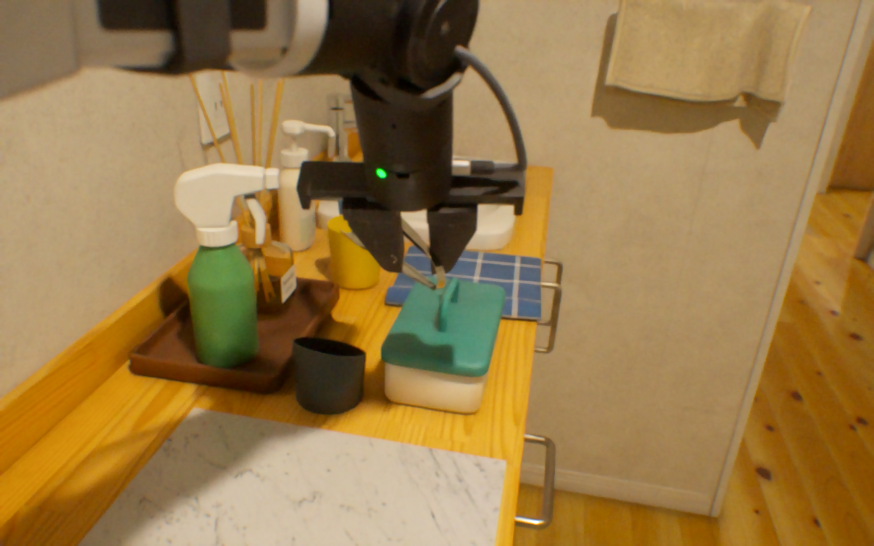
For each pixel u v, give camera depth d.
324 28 0.262
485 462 0.548
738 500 1.652
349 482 0.521
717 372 1.451
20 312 0.531
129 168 0.645
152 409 0.593
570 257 1.410
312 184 0.447
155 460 0.533
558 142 1.317
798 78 1.187
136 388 0.619
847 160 3.955
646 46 1.143
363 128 0.383
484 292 0.697
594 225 1.371
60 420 0.572
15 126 0.503
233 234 0.606
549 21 1.230
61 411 0.571
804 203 1.265
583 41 1.232
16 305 0.526
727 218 1.312
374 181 0.419
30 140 0.519
